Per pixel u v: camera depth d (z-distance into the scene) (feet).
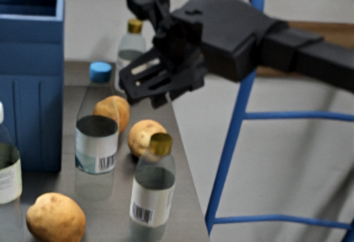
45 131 2.729
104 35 3.561
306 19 3.539
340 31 3.537
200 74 2.138
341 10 3.506
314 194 4.647
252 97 3.941
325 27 3.514
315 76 1.453
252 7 1.632
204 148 4.251
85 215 2.687
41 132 2.732
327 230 4.973
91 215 2.690
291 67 1.504
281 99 3.962
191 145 4.225
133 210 2.461
